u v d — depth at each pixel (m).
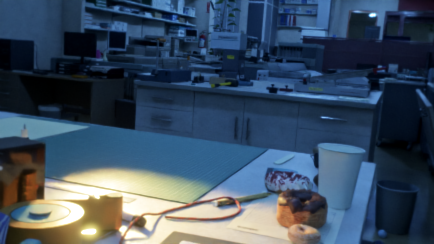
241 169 1.168
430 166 5.084
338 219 0.851
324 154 0.905
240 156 1.298
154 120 3.868
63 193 0.891
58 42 7.665
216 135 3.694
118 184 0.962
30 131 1.412
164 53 8.827
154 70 3.802
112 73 5.977
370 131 3.291
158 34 10.790
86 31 8.312
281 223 0.794
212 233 0.747
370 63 11.403
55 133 1.408
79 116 7.619
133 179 1.005
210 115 3.693
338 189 0.899
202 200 0.891
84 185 0.950
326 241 0.745
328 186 0.907
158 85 3.787
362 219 0.863
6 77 6.035
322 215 0.791
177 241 0.518
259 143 3.579
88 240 0.679
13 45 6.153
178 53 10.046
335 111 3.358
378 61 11.335
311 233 0.724
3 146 0.683
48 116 6.121
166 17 10.647
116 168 1.084
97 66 5.989
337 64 11.672
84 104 6.464
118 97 6.146
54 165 1.072
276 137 3.528
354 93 3.676
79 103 6.491
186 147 1.366
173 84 3.740
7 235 0.587
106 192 0.915
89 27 7.797
